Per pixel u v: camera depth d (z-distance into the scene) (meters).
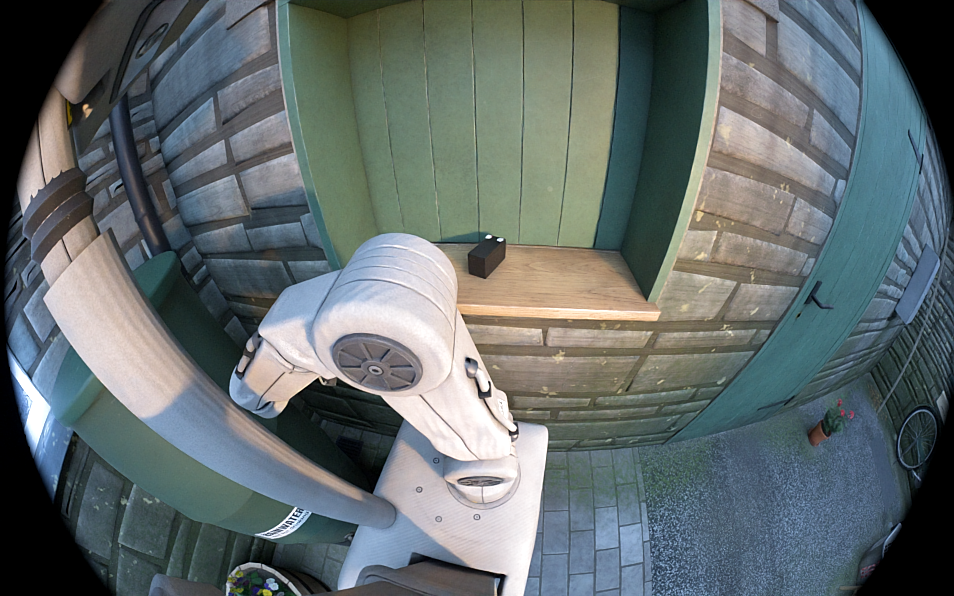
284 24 0.211
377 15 0.342
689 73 0.261
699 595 0.399
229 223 0.481
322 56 0.325
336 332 0.108
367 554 0.266
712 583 0.419
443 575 0.212
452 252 0.667
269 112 0.323
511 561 0.271
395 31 0.371
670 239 0.414
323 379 0.347
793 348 0.566
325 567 0.639
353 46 0.386
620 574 0.624
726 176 0.320
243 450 0.104
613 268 0.603
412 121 0.506
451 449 0.217
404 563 0.262
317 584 0.518
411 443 0.430
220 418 0.093
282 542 0.359
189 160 0.361
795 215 0.312
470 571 0.279
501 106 0.475
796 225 0.323
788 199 0.300
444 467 0.259
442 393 0.157
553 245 0.674
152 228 0.325
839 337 0.501
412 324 0.108
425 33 0.377
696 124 0.287
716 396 0.764
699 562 0.540
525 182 0.578
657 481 0.934
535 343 0.620
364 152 0.555
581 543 0.777
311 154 0.384
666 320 0.539
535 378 0.715
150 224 0.316
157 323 0.065
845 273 0.333
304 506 0.154
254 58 0.246
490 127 0.506
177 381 0.070
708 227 0.391
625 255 0.624
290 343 0.132
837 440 0.585
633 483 0.956
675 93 0.318
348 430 1.216
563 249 0.670
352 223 0.560
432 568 0.238
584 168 0.539
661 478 0.940
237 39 0.205
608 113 0.452
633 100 0.422
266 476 0.118
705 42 0.193
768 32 0.122
